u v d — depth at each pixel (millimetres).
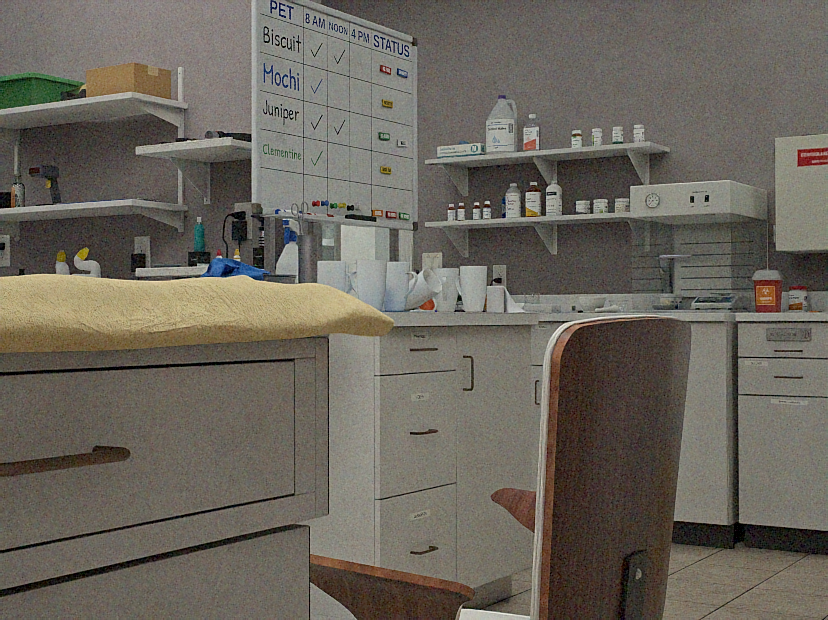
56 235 4386
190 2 4057
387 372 3331
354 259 7519
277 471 976
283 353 985
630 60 5694
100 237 4269
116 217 4229
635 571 1660
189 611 901
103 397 823
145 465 855
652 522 1721
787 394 4761
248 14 3926
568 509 1519
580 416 1520
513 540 3925
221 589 930
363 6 6492
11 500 759
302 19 3744
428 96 6274
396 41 4177
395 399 3363
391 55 4151
